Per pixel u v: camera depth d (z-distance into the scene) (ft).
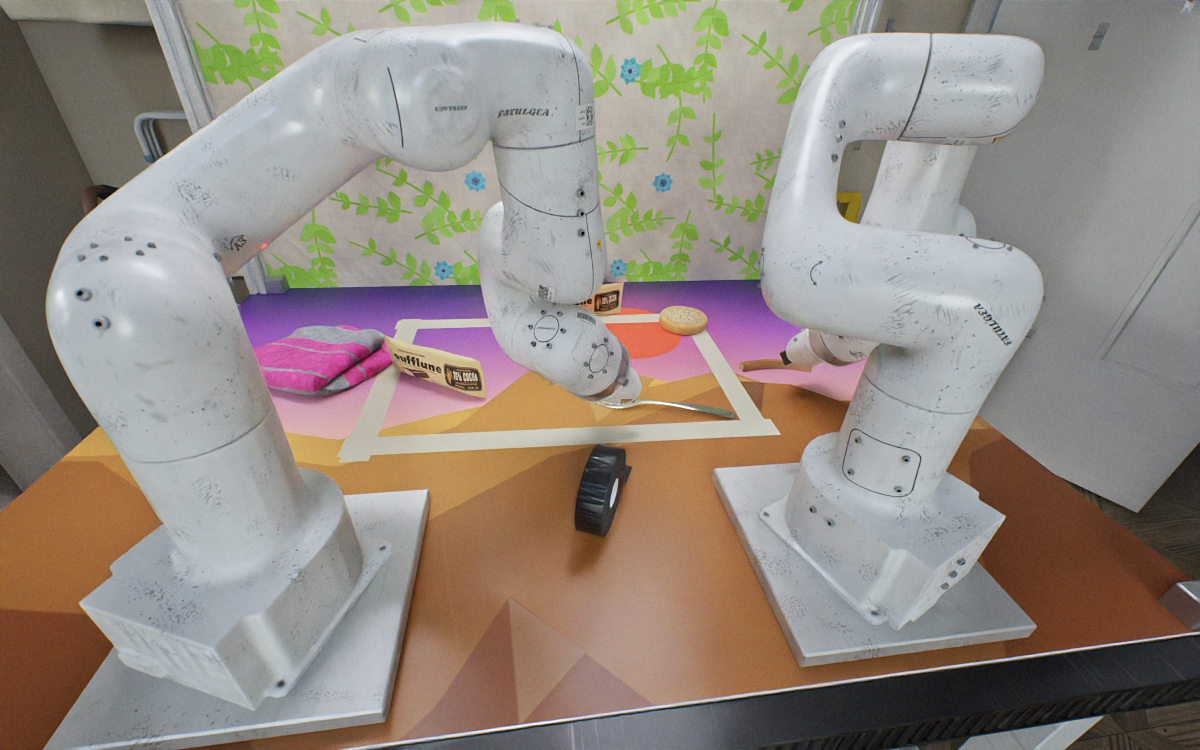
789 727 1.129
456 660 1.220
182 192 1.070
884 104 1.305
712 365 2.479
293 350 2.259
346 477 1.735
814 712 1.157
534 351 1.480
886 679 1.227
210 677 1.022
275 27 2.437
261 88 1.122
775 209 1.204
